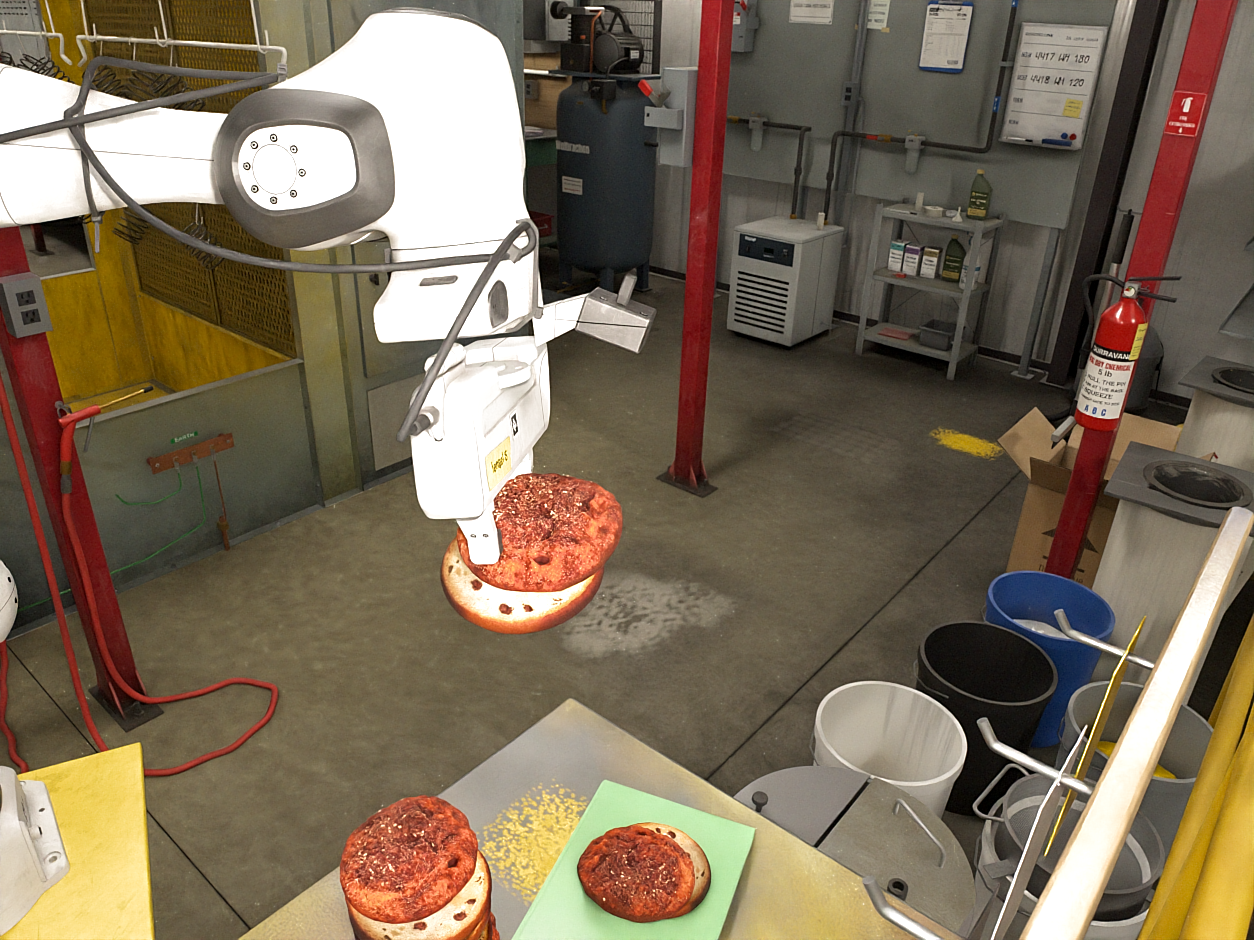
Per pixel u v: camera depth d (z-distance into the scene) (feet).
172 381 13.859
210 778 7.044
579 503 1.981
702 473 11.571
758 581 9.738
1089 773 6.060
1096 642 1.812
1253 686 5.629
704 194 9.891
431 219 1.694
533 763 3.376
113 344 13.680
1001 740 6.529
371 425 11.152
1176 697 1.341
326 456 10.816
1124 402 7.699
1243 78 12.580
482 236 1.703
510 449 1.875
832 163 15.915
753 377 15.097
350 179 1.640
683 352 10.822
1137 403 13.660
